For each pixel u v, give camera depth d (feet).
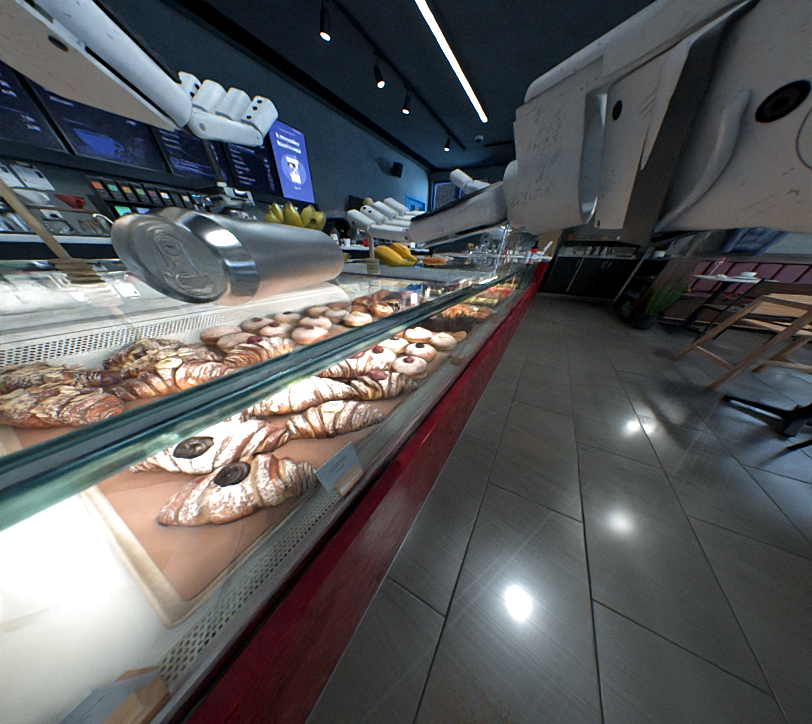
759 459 3.087
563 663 1.492
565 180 0.414
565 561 1.990
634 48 0.286
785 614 1.736
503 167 14.070
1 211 4.084
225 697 0.462
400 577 1.854
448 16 5.224
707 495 2.589
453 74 6.942
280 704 0.696
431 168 15.072
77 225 5.263
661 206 0.307
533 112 0.378
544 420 3.659
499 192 0.505
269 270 0.458
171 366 1.228
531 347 6.477
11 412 0.941
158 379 1.194
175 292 0.430
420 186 15.588
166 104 0.389
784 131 0.218
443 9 5.076
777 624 1.686
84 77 0.347
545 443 3.216
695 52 0.228
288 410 1.124
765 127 0.225
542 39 5.700
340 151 9.919
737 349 6.892
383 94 7.967
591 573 1.919
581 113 0.353
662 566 1.979
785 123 0.216
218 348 1.831
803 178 0.225
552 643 1.568
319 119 8.755
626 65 0.299
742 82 0.220
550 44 5.828
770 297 4.379
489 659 1.497
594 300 13.582
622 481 2.714
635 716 1.328
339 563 0.684
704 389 4.702
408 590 1.789
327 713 1.304
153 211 0.355
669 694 1.399
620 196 0.407
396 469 0.952
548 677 1.441
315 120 8.651
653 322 8.089
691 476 2.809
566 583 1.857
